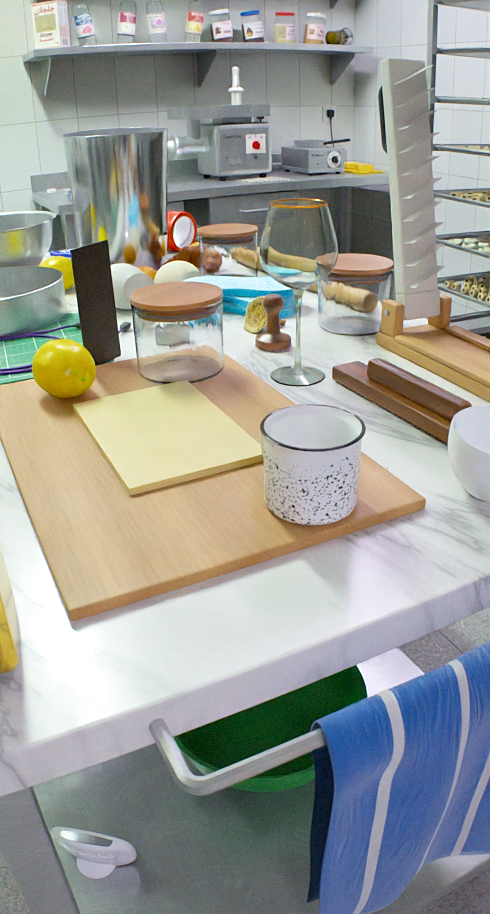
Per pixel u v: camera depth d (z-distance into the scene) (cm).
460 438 61.6
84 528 61.1
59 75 287.5
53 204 267.7
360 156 362.3
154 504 64.2
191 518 61.9
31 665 48.1
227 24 291.0
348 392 88.1
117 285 119.1
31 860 50.8
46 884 53.0
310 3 317.7
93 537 59.8
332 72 337.5
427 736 46.2
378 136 343.7
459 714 47.2
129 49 270.2
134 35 279.5
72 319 119.8
